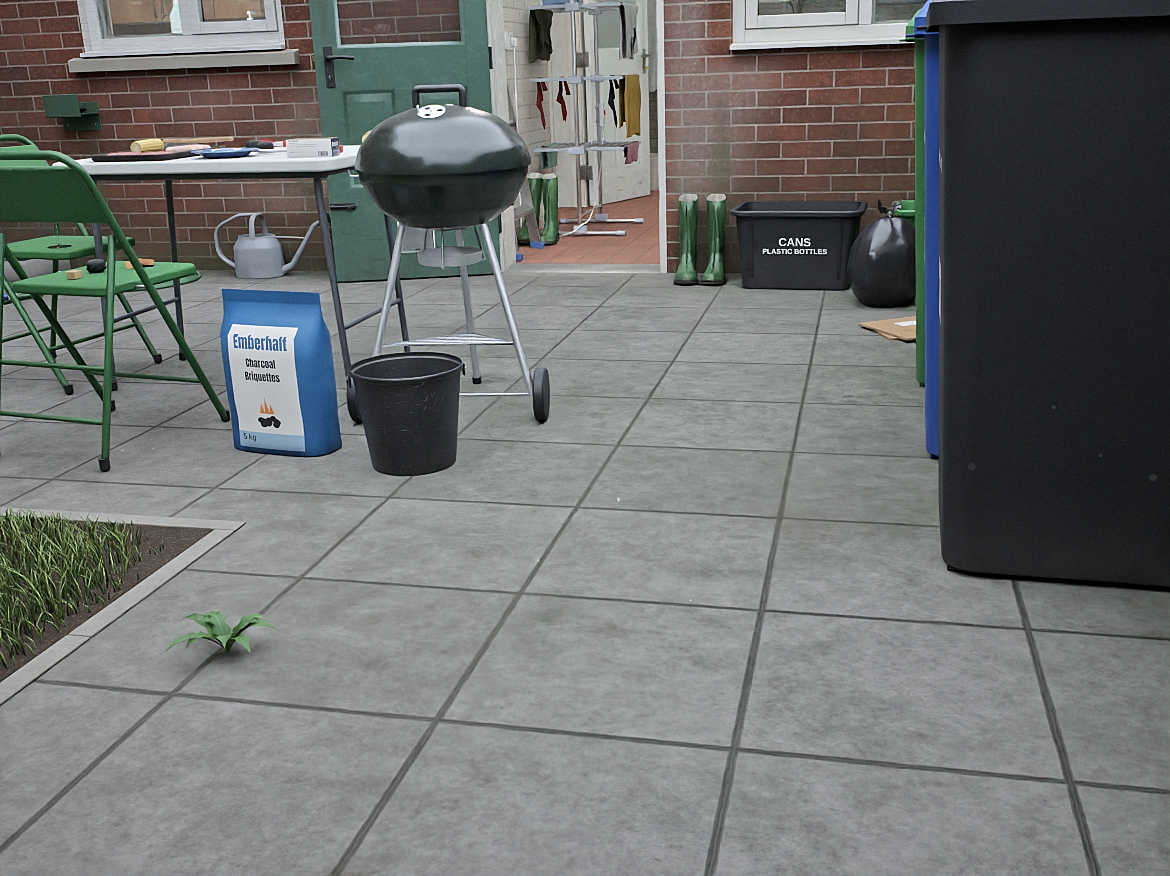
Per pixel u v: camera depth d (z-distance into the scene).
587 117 8.057
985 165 1.893
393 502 2.647
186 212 5.951
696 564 2.262
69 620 2.103
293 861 1.441
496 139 3.020
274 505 2.653
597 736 1.689
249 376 2.961
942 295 2.068
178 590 2.225
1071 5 1.758
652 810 1.517
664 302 4.800
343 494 2.709
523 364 3.194
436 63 5.261
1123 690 1.764
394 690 1.835
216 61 5.607
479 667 1.897
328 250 3.342
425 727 1.728
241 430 3.035
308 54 5.550
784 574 2.204
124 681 1.891
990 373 2.012
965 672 1.831
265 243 5.679
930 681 1.808
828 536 2.374
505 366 3.841
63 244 3.721
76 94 5.729
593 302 4.850
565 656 1.924
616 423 3.181
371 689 1.841
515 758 1.642
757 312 4.545
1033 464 2.050
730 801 1.530
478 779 1.596
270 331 2.923
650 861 1.419
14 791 1.605
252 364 2.946
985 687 1.785
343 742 1.696
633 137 8.536
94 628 2.067
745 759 1.621
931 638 1.942
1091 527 2.064
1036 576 2.124
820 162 5.173
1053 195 1.883
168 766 1.651
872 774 1.577
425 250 3.296
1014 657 1.871
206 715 1.781
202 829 1.509
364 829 1.498
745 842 1.448
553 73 8.024
